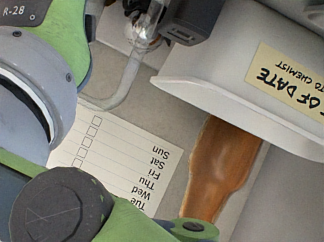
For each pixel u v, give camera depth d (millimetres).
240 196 885
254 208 867
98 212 129
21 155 282
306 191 787
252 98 569
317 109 589
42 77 297
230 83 562
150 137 831
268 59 572
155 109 831
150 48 737
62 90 305
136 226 127
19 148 279
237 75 564
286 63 578
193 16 486
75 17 332
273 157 875
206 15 488
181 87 687
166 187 847
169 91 684
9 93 284
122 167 824
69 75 313
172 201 853
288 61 578
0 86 284
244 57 565
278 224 809
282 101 577
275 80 575
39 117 303
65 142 796
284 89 578
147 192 839
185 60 608
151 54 810
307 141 726
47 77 299
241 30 566
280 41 576
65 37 322
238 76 564
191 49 608
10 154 149
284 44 577
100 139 810
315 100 588
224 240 885
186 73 589
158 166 840
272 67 574
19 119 279
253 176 888
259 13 569
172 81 605
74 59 321
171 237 129
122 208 132
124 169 825
